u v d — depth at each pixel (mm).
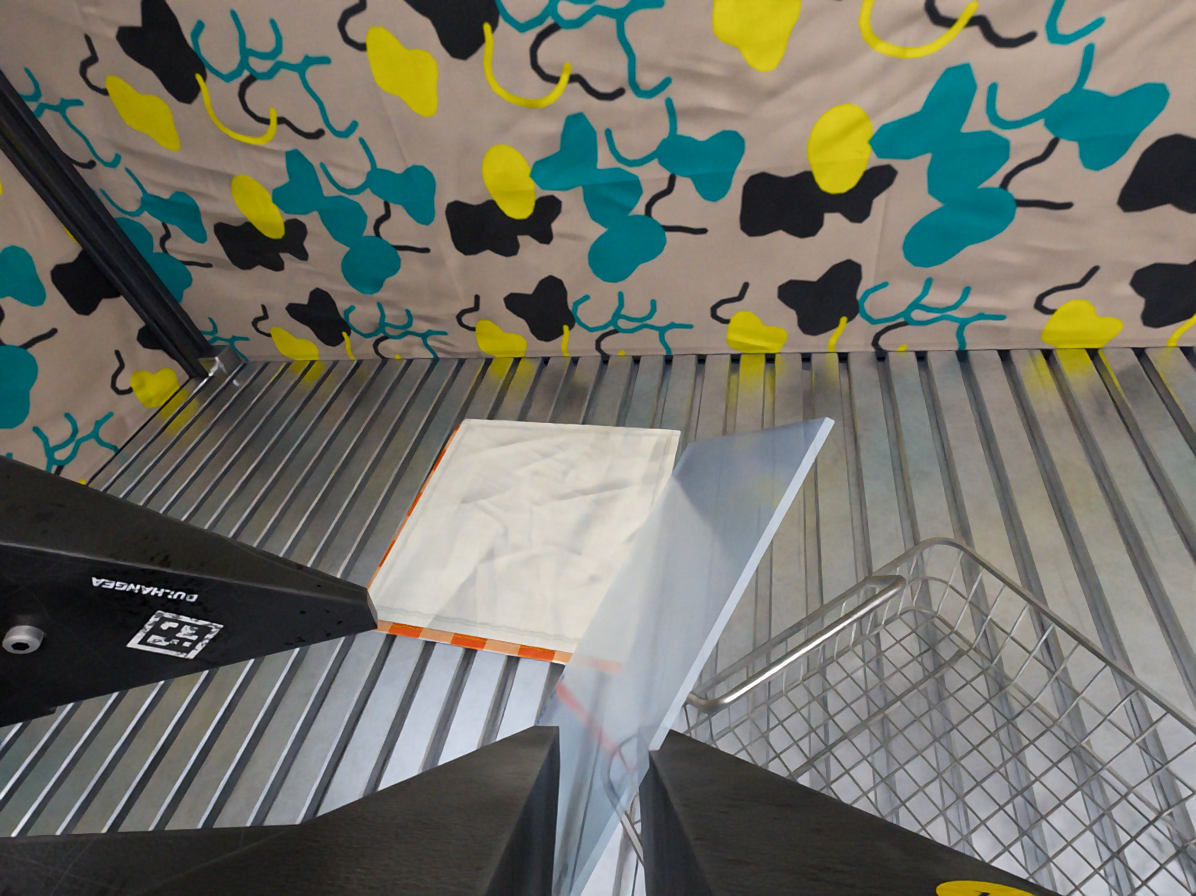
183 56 493
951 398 502
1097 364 511
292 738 404
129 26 485
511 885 54
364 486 570
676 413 549
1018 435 465
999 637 366
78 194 602
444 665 419
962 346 537
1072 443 451
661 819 75
